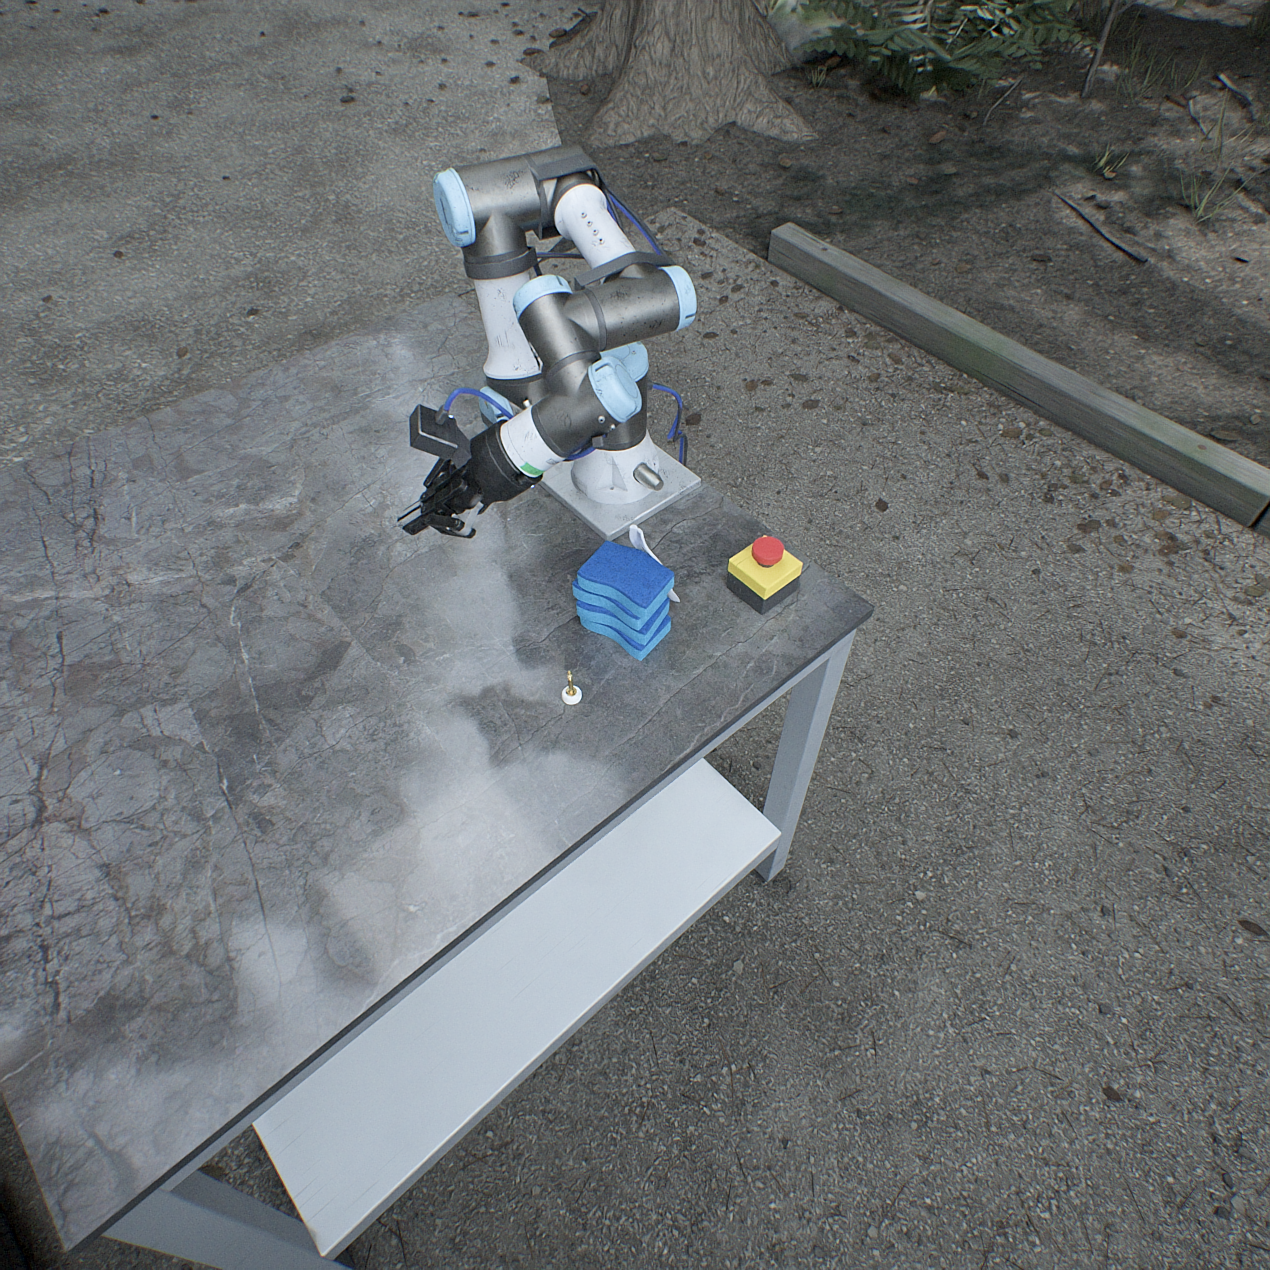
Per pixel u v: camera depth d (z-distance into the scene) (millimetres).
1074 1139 1555
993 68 3599
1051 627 2241
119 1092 824
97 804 995
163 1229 873
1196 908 1806
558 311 898
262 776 1017
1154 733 2055
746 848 1606
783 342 2982
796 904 1789
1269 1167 1542
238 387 1450
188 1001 870
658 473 1301
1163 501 2521
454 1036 1408
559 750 1043
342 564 1219
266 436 1379
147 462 1336
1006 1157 1535
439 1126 1334
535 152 1017
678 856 1594
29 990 877
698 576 1216
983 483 2566
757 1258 1444
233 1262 1041
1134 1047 1643
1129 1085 1605
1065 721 2070
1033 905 1800
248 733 1052
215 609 1166
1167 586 2325
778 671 1118
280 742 1045
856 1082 1596
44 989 877
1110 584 2333
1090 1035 1656
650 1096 1576
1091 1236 1475
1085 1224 1484
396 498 1300
